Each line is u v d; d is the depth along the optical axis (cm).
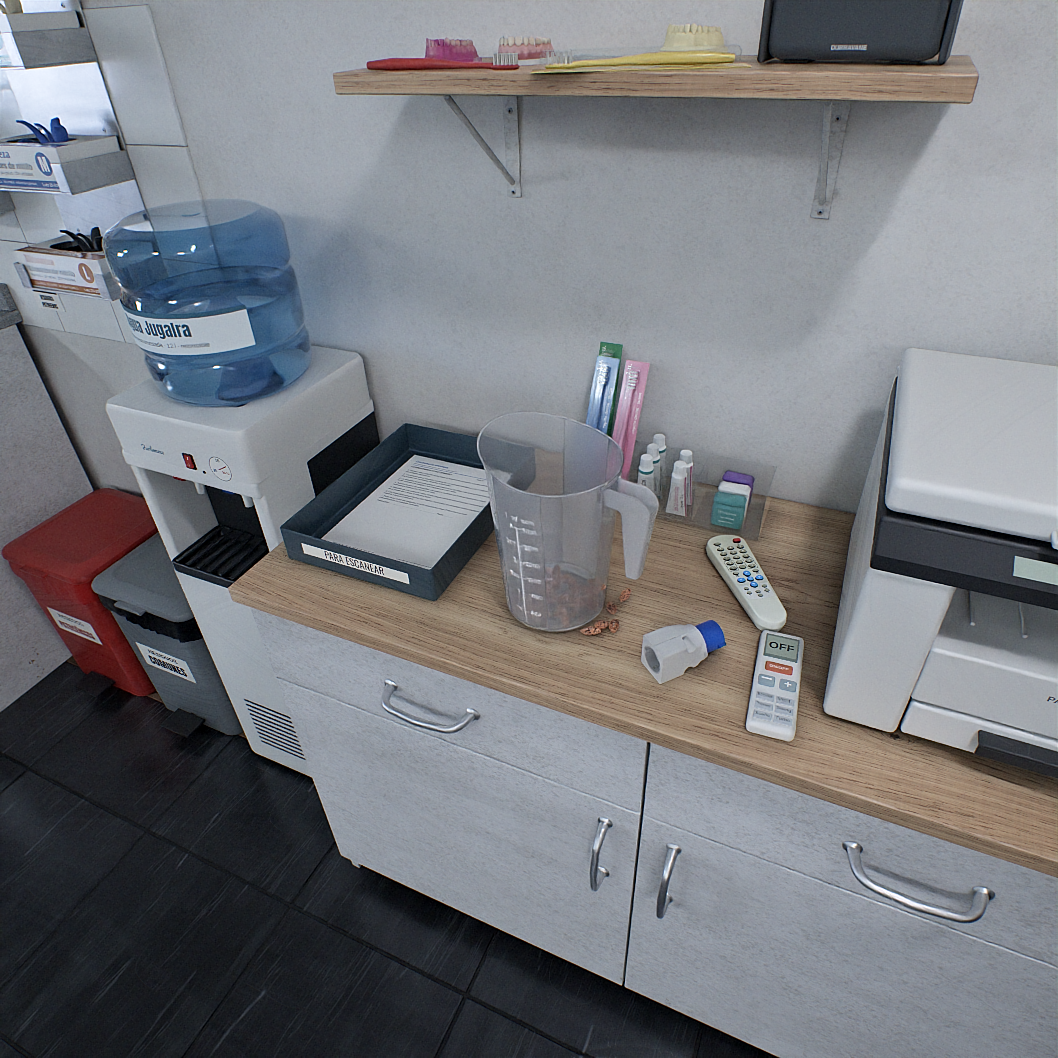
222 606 136.4
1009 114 75.8
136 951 136.6
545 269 107.9
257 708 155.2
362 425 132.6
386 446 120.3
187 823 158.1
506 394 123.8
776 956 96.8
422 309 121.2
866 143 82.5
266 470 112.2
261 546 138.4
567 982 130.1
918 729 73.3
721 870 90.7
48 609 178.2
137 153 126.9
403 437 124.5
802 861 82.9
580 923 115.8
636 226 98.8
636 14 84.8
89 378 172.4
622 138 93.2
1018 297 84.7
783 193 89.0
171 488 129.8
